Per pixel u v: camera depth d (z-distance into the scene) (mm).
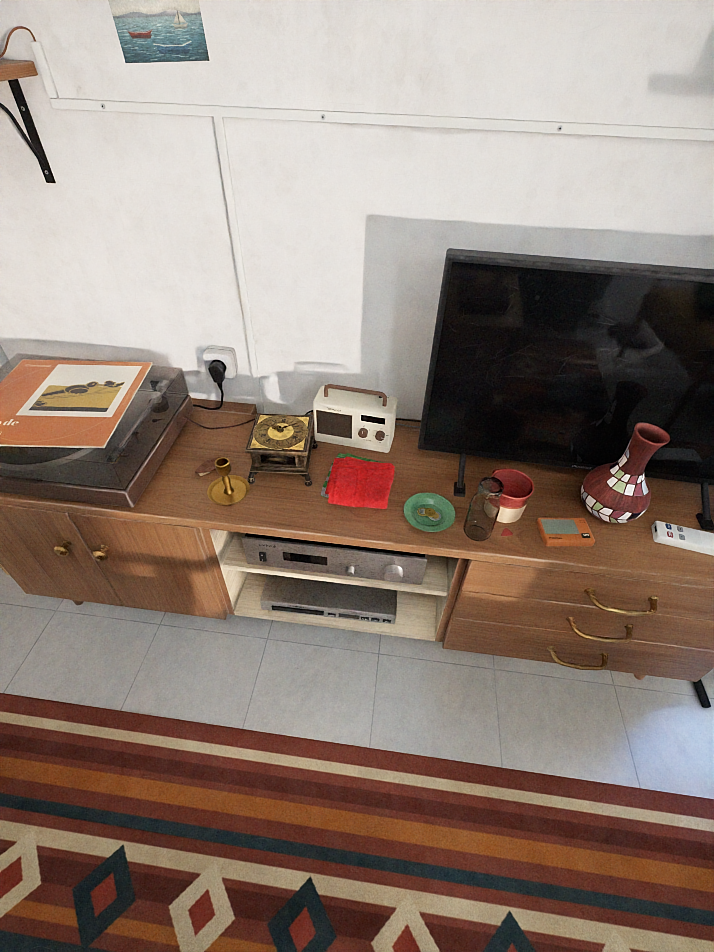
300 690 1302
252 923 967
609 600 1006
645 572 928
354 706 1275
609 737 1234
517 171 852
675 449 985
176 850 1048
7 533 1126
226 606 1276
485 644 1202
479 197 887
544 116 794
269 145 872
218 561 1129
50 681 1305
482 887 1015
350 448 1168
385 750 1198
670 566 938
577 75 753
